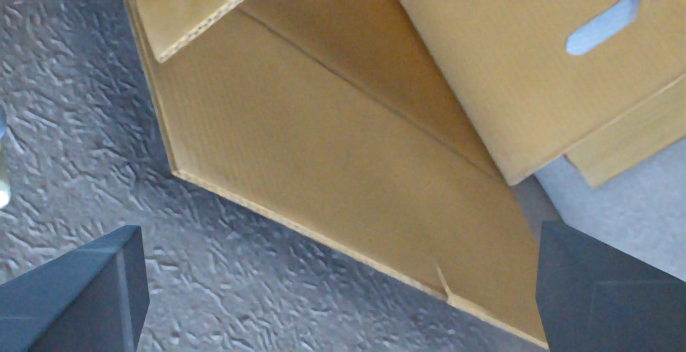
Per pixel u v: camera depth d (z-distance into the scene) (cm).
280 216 70.1
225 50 78.4
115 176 63.9
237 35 81.7
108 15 78.0
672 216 165.6
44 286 10.3
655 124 156.3
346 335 76.5
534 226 152.6
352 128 89.7
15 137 57.8
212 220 70.7
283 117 79.8
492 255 99.0
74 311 10.0
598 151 158.8
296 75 86.6
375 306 84.5
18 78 62.0
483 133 120.6
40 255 52.9
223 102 73.2
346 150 86.0
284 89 83.1
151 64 68.1
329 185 79.3
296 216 71.9
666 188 167.8
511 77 121.3
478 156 114.4
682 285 10.1
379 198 85.7
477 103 122.4
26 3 68.7
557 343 11.6
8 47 63.3
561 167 178.0
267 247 75.0
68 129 62.9
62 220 56.4
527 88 119.7
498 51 123.5
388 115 98.5
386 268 78.9
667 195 167.3
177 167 63.7
